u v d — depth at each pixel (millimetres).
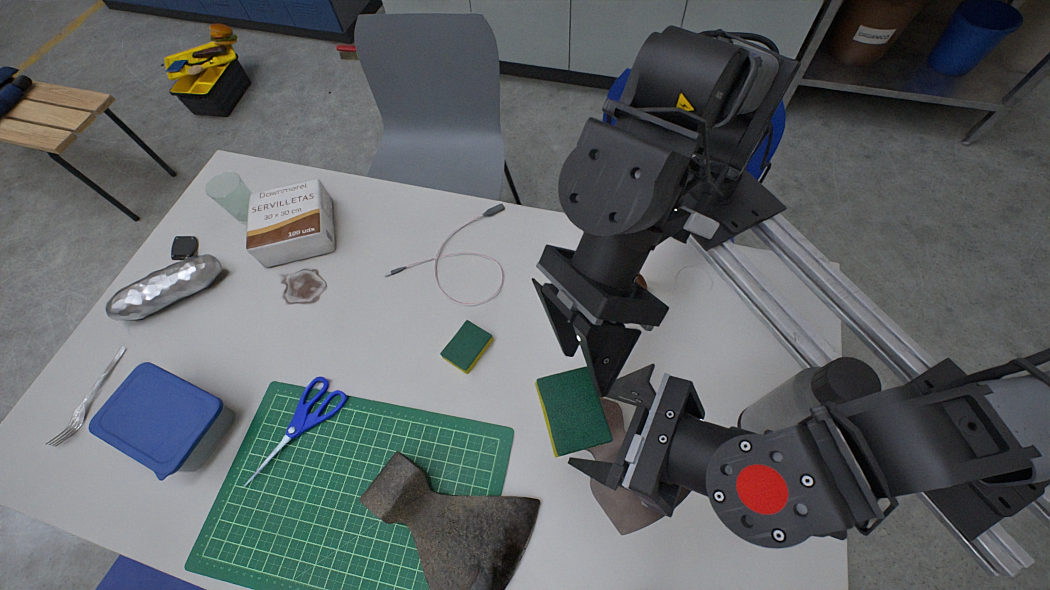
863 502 272
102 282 1877
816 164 1888
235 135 2242
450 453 729
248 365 831
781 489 250
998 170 1806
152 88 2471
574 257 377
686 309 819
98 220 2042
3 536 1435
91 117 1694
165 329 880
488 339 795
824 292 796
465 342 795
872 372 494
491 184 1380
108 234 1998
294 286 904
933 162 1849
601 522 669
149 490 739
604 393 420
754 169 1098
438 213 965
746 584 621
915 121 1958
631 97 324
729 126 507
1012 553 583
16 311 1840
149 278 869
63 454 778
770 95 474
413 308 861
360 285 894
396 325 847
